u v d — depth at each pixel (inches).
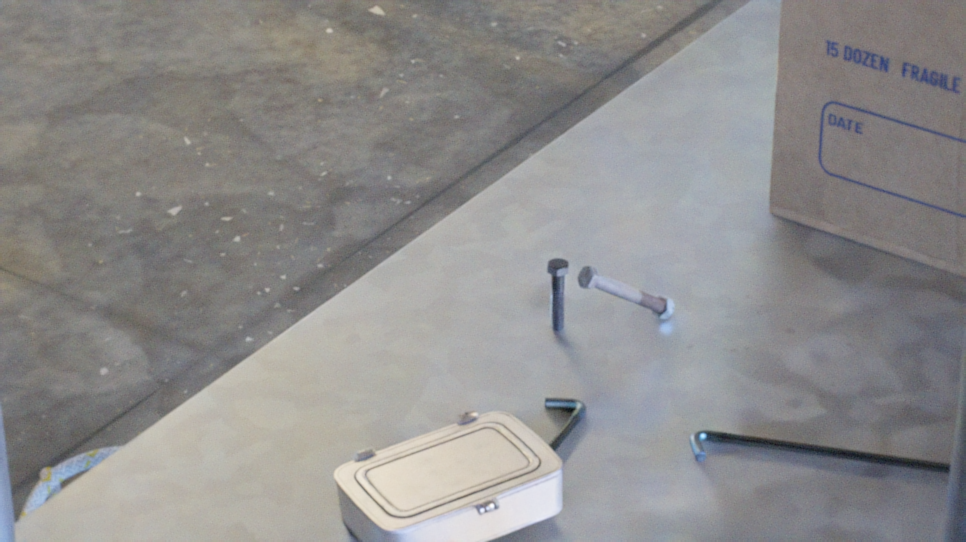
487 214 74.62
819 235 73.56
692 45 83.69
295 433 65.42
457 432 62.98
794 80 72.11
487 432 62.88
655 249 72.94
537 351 68.56
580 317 69.96
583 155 77.55
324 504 62.89
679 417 65.96
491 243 73.25
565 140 78.34
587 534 61.85
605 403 66.50
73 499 63.10
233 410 66.29
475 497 60.49
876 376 67.50
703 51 83.33
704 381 67.33
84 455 81.14
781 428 65.53
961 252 71.30
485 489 60.76
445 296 70.88
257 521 62.33
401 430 65.52
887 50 69.92
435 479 61.28
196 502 62.98
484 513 60.16
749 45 83.68
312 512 62.62
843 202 72.91
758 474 63.87
